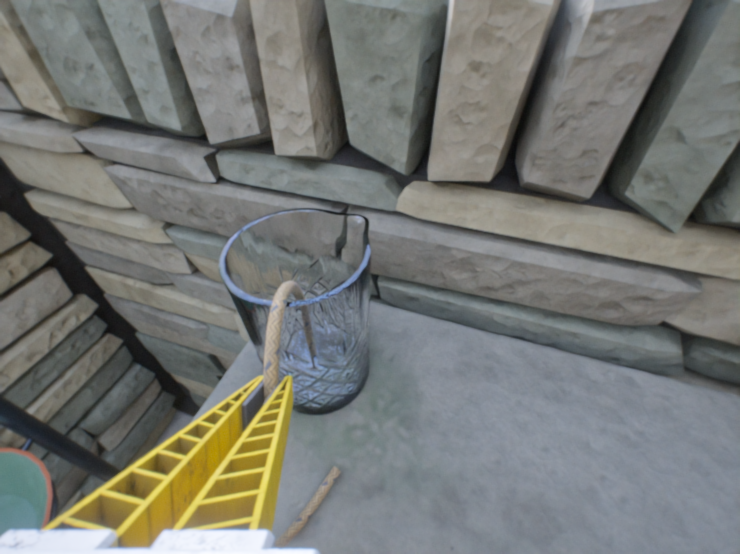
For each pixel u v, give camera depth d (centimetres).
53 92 40.2
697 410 30.7
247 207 40.9
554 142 26.1
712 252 27.8
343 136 37.8
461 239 33.9
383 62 28.3
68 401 76.7
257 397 16.6
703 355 35.4
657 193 27.1
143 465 10.9
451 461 28.0
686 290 30.1
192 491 11.2
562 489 26.5
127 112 39.3
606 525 24.9
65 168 49.3
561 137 25.9
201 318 66.6
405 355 34.9
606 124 24.9
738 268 27.8
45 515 36.7
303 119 31.4
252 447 12.1
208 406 31.4
